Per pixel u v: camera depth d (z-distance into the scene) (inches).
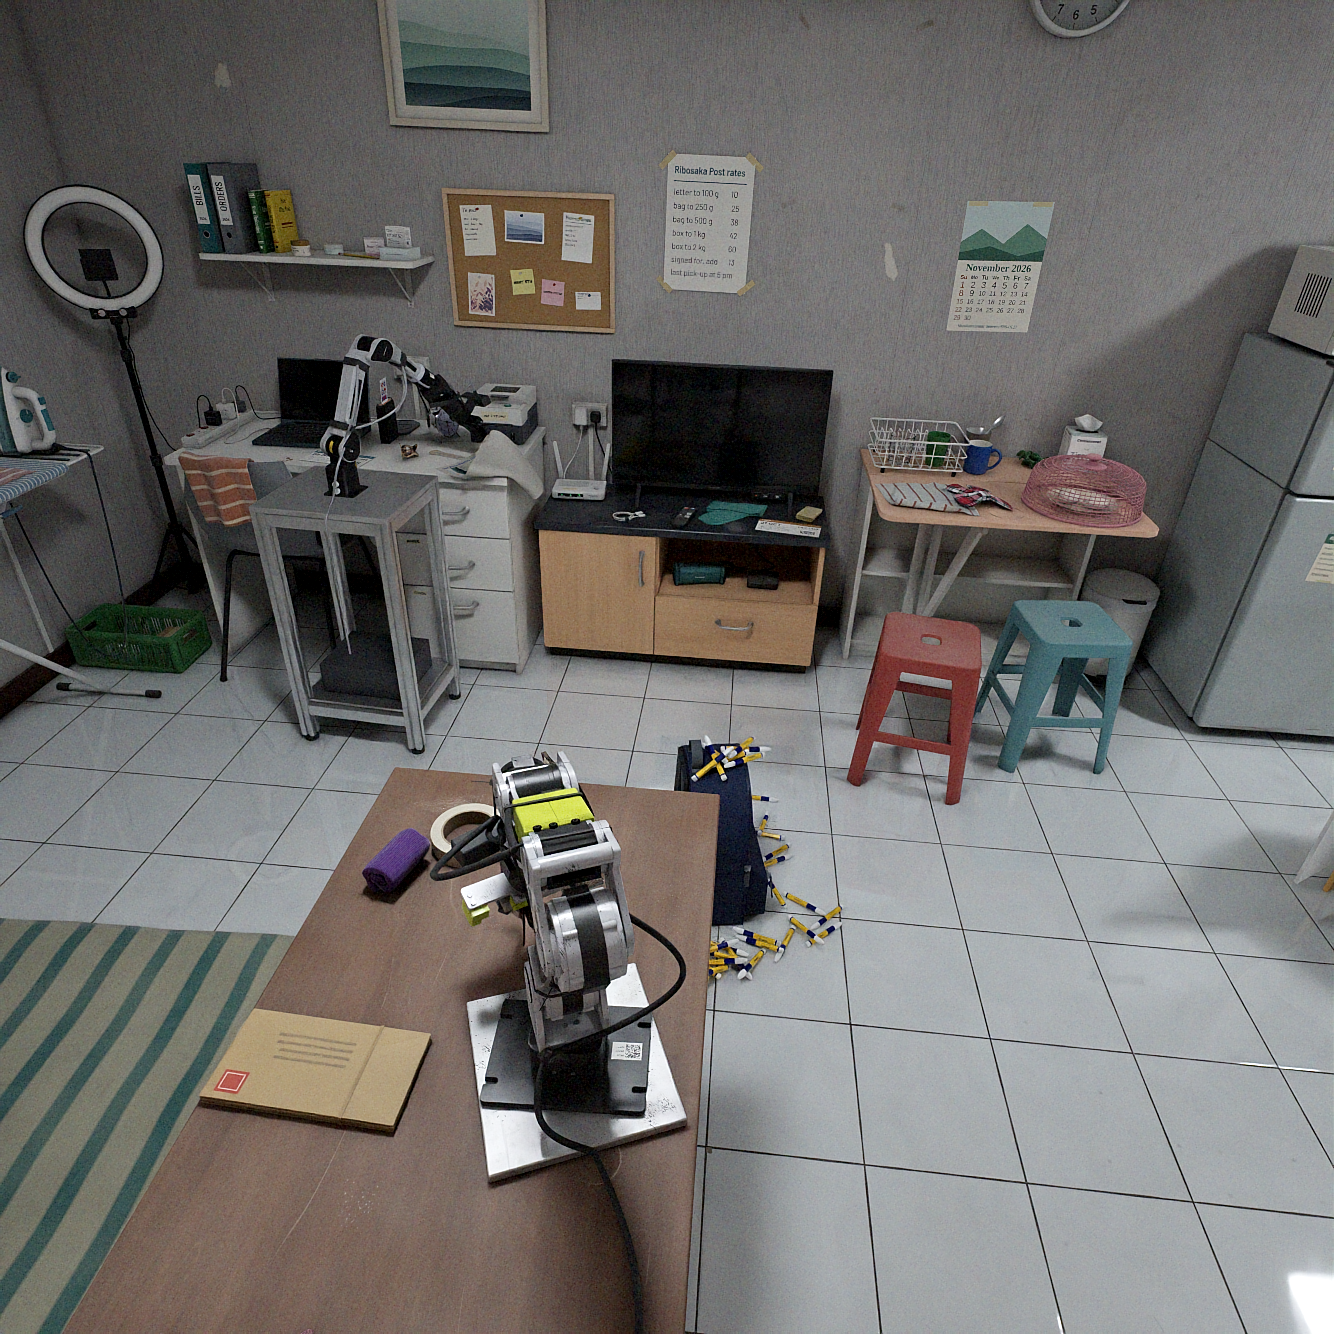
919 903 85.74
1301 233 101.90
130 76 105.36
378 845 50.40
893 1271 57.66
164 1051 69.64
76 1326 29.92
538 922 28.69
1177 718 115.15
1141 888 88.34
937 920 83.92
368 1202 33.64
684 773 77.85
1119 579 117.42
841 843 92.78
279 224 108.46
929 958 79.97
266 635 127.14
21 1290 55.18
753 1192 61.74
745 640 118.20
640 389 111.81
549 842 30.04
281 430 114.41
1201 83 95.55
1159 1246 59.44
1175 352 109.85
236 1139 35.58
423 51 100.72
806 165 103.24
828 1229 59.77
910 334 111.82
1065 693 112.95
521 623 117.68
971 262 106.83
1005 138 99.93
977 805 98.77
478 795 54.45
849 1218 60.42
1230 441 107.98
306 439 111.28
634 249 109.82
